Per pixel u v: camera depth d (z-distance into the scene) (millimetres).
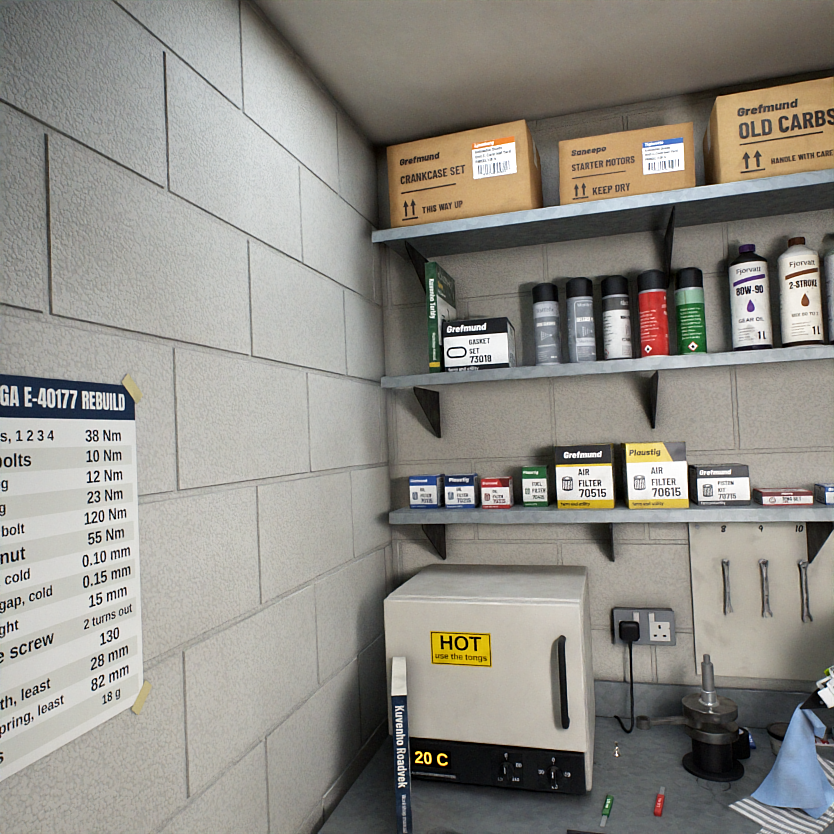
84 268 822
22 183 740
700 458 1675
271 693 1205
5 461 699
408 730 1268
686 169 1468
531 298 1800
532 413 1794
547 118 1796
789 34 1458
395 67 1521
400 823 1186
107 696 820
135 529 883
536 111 1757
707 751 1404
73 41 822
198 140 1071
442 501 1740
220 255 1116
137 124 930
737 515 1430
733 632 1636
